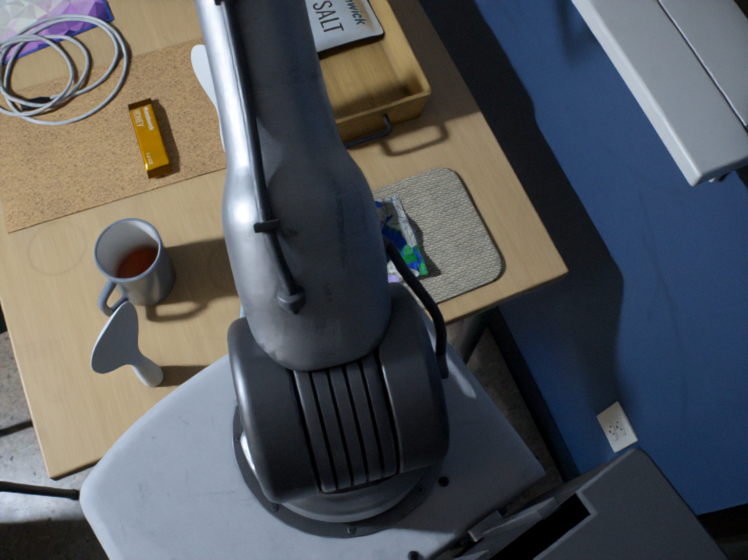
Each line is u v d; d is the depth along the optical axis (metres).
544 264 1.036
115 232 0.956
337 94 1.118
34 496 1.629
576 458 1.560
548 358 1.508
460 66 1.382
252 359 0.392
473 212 1.057
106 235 0.944
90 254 1.031
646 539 0.343
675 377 1.051
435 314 0.427
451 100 1.125
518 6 1.087
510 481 0.524
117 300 1.008
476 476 0.525
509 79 1.210
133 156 1.081
